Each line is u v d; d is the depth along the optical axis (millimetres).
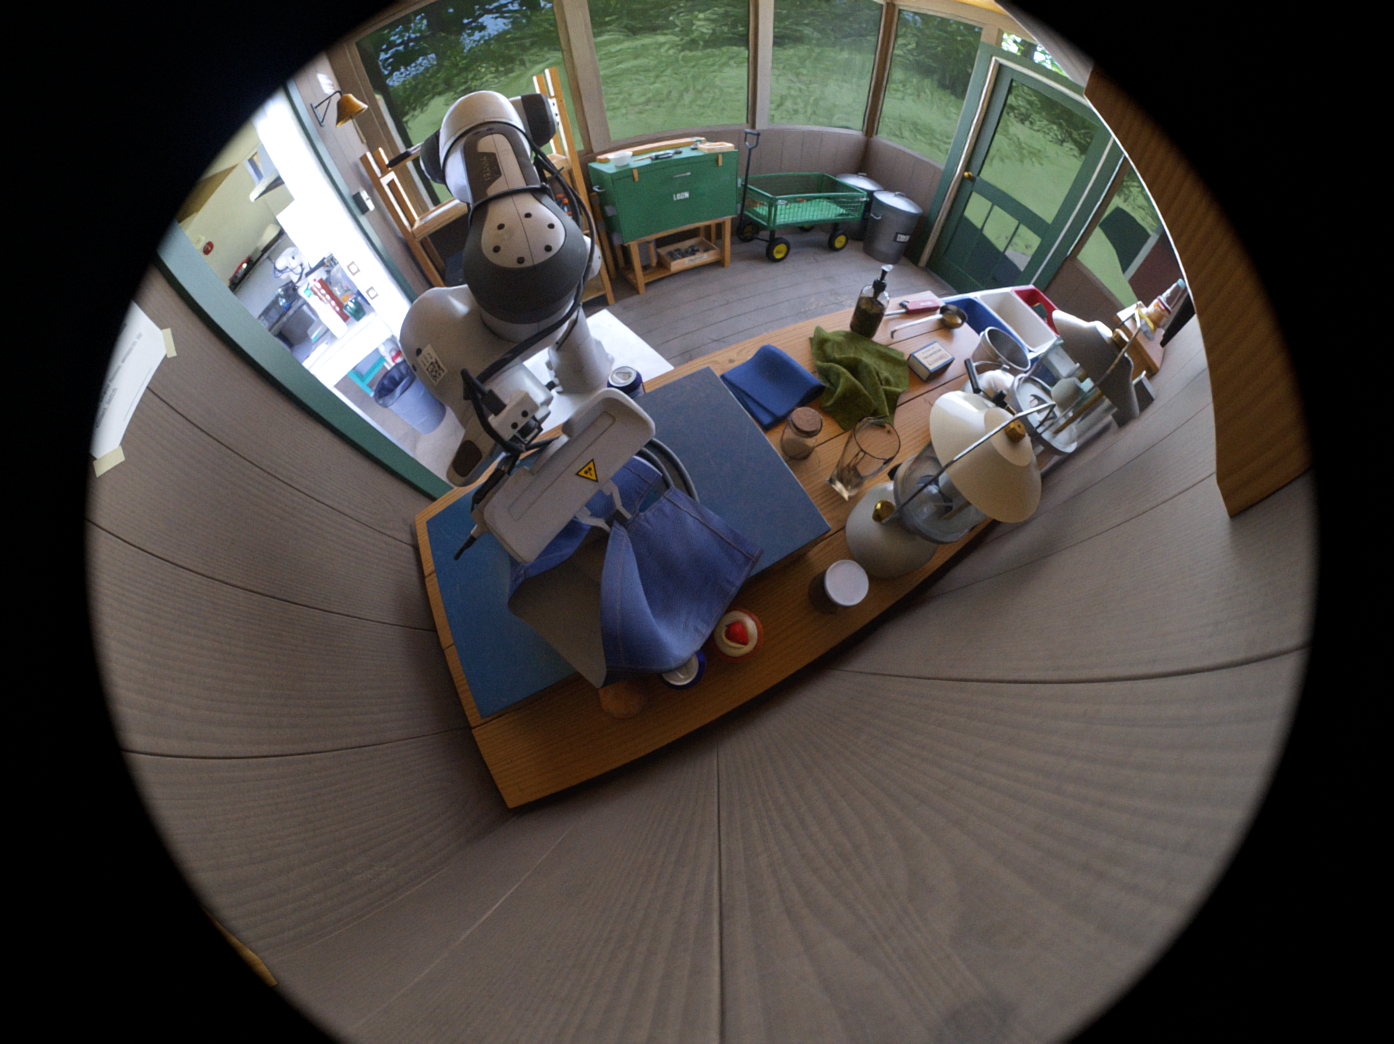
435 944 89
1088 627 117
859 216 1776
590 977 71
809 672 534
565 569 408
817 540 469
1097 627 109
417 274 1033
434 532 469
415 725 380
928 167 1327
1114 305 843
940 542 374
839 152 1609
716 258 1958
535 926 118
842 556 543
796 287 1925
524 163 170
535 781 448
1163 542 92
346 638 327
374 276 703
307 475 334
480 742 466
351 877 133
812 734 274
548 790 444
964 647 231
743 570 434
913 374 661
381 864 180
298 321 1303
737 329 1792
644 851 194
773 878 114
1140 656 68
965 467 267
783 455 601
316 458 361
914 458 410
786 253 1970
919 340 698
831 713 297
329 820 158
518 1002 51
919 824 98
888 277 2001
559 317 270
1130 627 85
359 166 431
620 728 476
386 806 245
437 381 246
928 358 633
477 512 311
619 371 524
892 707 226
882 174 1683
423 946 83
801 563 543
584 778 451
